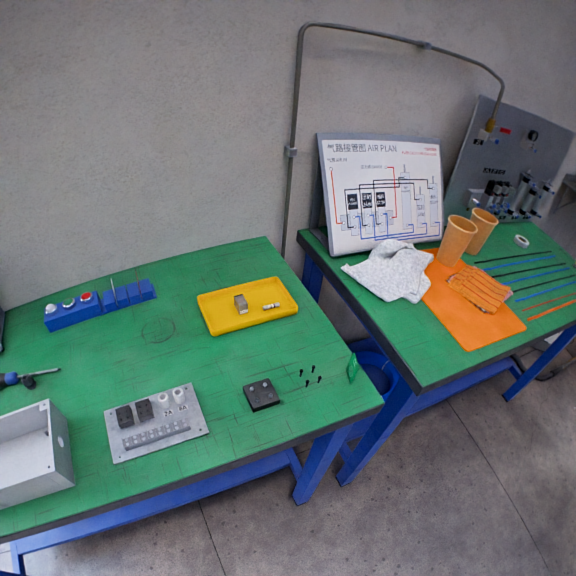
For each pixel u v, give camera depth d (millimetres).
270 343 700
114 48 400
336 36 494
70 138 511
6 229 594
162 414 602
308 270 1019
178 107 549
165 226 777
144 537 1221
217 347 691
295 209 878
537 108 734
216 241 875
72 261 742
